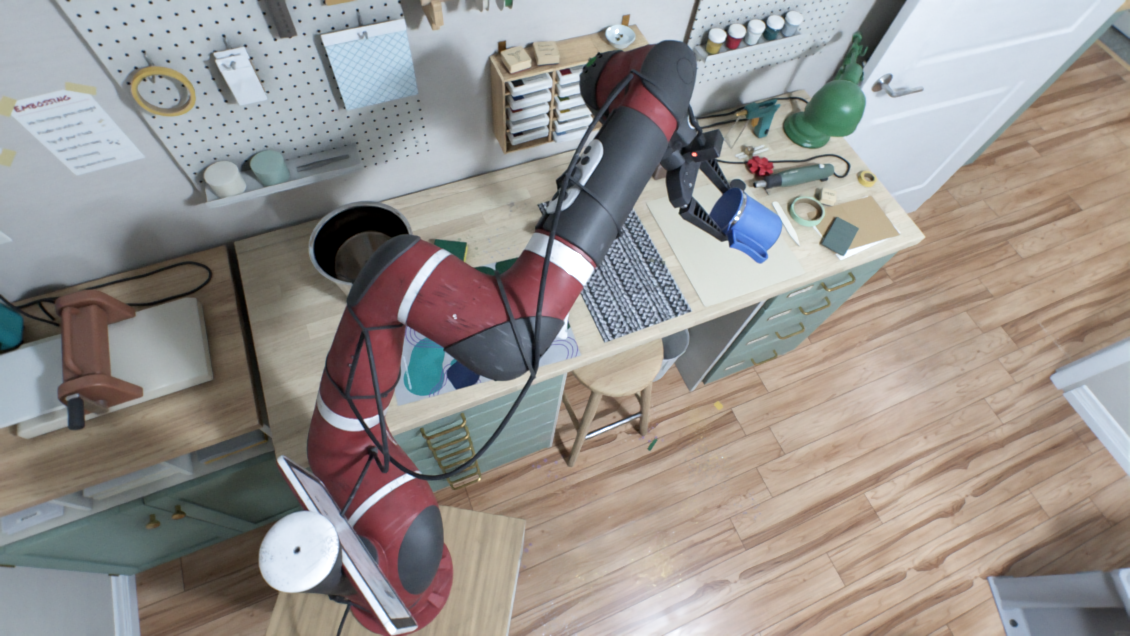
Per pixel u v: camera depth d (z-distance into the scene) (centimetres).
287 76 107.0
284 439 117.4
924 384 228.7
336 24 102.2
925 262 257.0
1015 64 184.9
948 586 193.8
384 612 63.1
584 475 203.1
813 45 160.0
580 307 136.4
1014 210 275.3
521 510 196.2
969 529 203.2
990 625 189.0
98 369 107.8
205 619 174.9
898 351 234.9
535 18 120.2
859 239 151.3
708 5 132.6
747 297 140.8
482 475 200.7
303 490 68.0
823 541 198.0
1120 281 259.7
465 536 118.7
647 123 68.2
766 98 177.0
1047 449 219.3
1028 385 231.6
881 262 162.6
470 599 113.4
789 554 195.3
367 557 76.6
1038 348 240.1
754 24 139.7
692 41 140.4
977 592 193.5
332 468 87.0
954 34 159.0
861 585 192.2
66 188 111.0
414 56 116.7
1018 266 259.6
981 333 241.6
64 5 83.6
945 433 219.6
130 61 93.8
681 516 198.8
